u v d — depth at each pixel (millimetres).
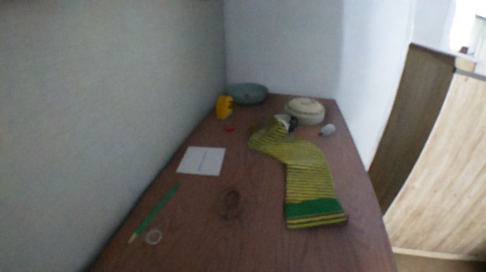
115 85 231
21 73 115
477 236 602
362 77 581
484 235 583
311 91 647
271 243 222
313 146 390
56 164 157
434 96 536
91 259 194
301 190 293
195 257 206
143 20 259
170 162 355
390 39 500
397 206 714
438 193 610
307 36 563
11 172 112
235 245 221
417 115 646
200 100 508
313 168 330
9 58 103
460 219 610
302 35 565
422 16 841
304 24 548
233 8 568
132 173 279
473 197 546
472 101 429
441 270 688
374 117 635
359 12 489
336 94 631
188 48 409
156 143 338
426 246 749
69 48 158
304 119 459
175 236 229
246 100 533
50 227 146
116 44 220
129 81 255
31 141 131
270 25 572
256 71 657
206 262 201
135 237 218
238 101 543
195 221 250
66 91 163
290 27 562
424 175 606
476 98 420
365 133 672
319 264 194
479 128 448
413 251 796
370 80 578
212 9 499
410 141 677
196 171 335
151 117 317
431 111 548
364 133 673
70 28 153
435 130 523
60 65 152
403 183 668
